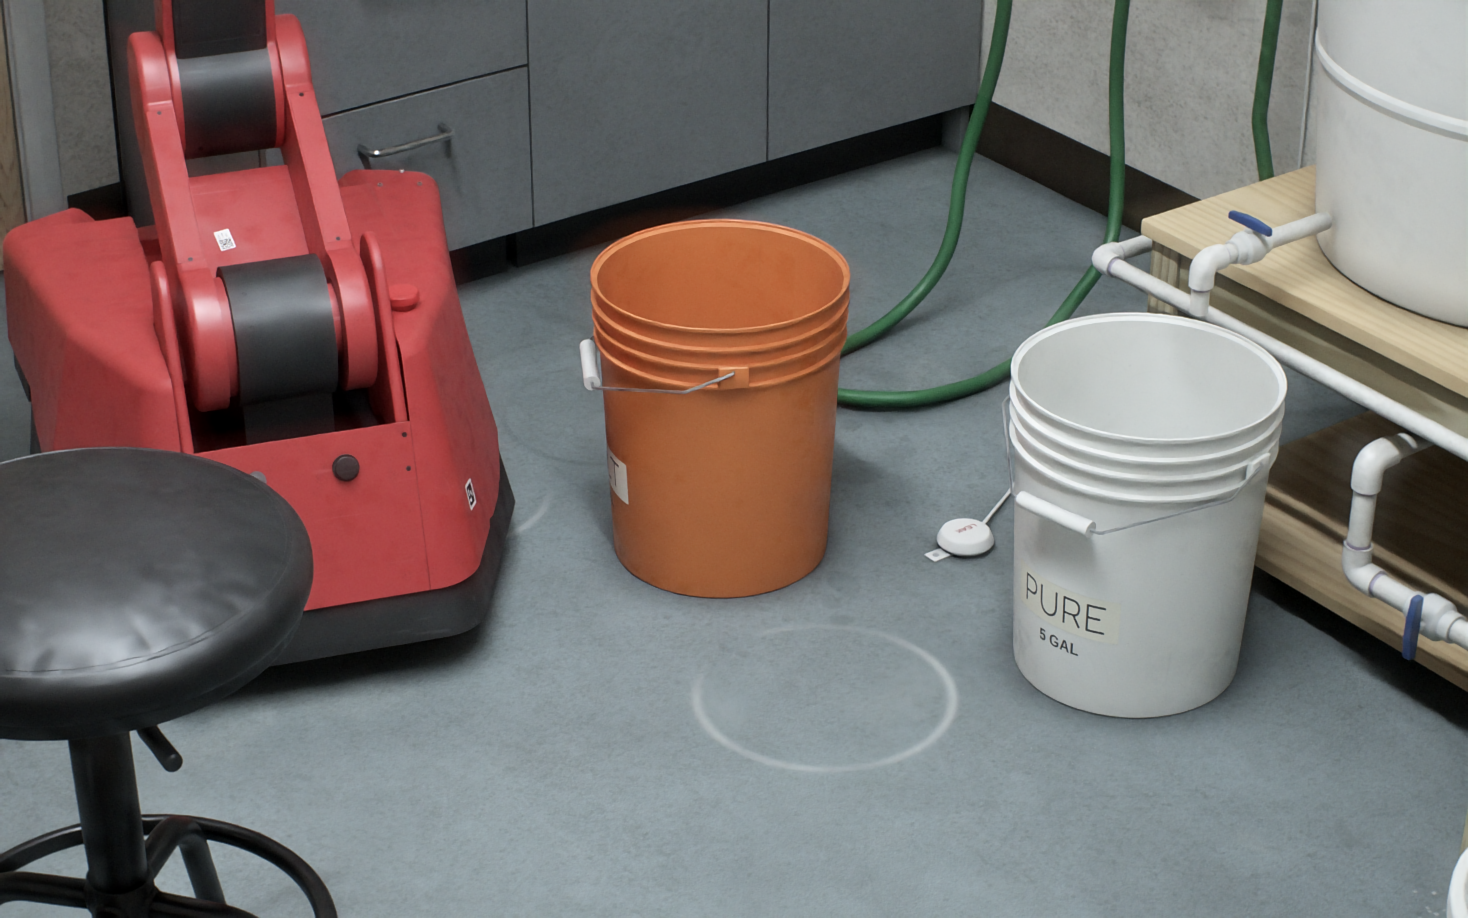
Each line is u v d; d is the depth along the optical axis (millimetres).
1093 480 2934
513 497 3372
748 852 2864
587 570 3355
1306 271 3116
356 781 2971
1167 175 4134
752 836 2888
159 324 3020
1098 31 4167
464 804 2936
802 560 3323
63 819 2902
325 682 3139
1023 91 4355
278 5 3610
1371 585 3014
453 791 2956
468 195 3919
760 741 3040
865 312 3976
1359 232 3044
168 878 2816
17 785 2955
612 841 2880
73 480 2135
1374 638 3218
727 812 2925
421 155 3843
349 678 3146
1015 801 2941
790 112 4214
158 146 3101
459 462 3126
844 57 4234
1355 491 2987
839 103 4266
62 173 4083
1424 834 2881
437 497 3080
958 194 3890
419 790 2957
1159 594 2988
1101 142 4237
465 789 2959
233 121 3176
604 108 4000
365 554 3063
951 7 4324
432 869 2836
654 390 3158
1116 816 2916
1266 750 3020
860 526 3448
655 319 3391
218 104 3160
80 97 4050
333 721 3070
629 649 3202
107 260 3238
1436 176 2918
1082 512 2962
